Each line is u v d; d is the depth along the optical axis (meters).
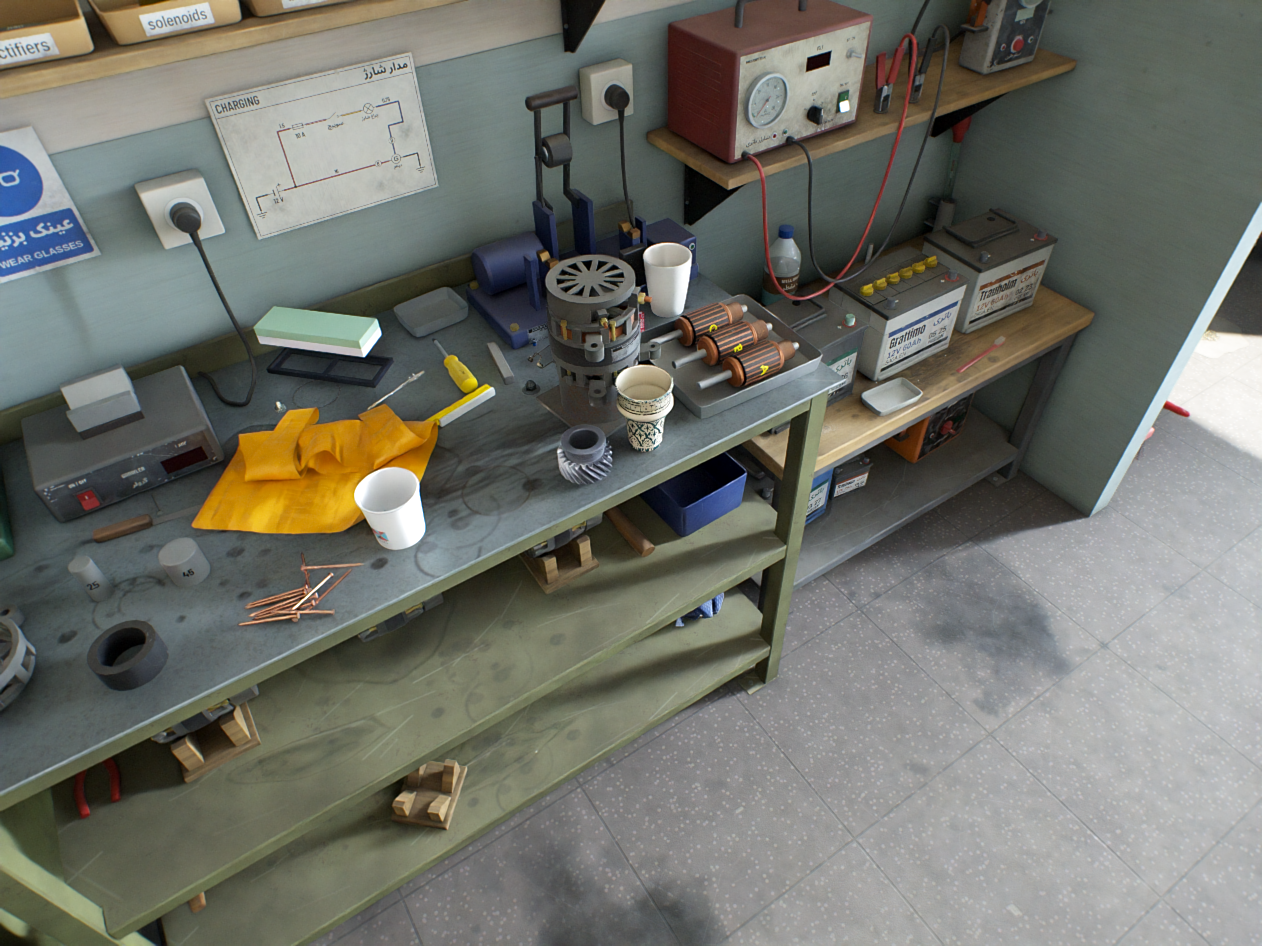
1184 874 1.578
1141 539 2.160
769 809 1.688
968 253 1.824
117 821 1.204
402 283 1.432
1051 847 1.620
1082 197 1.871
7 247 1.091
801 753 1.771
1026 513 2.235
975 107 1.869
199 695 0.918
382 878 1.462
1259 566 2.087
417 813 1.530
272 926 1.412
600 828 1.671
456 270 1.477
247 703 1.335
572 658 1.377
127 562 1.057
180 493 1.143
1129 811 1.665
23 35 0.841
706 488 1.641
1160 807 1.668
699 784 1.730
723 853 1.630
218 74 1.115
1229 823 1.642
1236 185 1.601
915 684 1.880
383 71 1.222
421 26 1.221
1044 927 1.520
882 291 1.727
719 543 1.544
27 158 1.047
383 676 1.363
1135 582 2.063
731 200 1.771
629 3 1.381
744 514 1.593
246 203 1.224
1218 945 1.491
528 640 1.404
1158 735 1.777
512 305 1.395
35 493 1.058
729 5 1.486
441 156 1.354
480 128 1.363
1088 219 1.880
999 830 1.646
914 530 2.204
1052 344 1.952
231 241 1.250
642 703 1.690
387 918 1.563
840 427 1.687
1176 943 1.495
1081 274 1.950
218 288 1.206
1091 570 2.094
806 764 1.754
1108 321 1.941
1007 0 1.592
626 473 1.145
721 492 1.529
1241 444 2.399
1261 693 1.840
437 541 1.067
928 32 1.801
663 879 1.598
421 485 1.140
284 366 1.342
